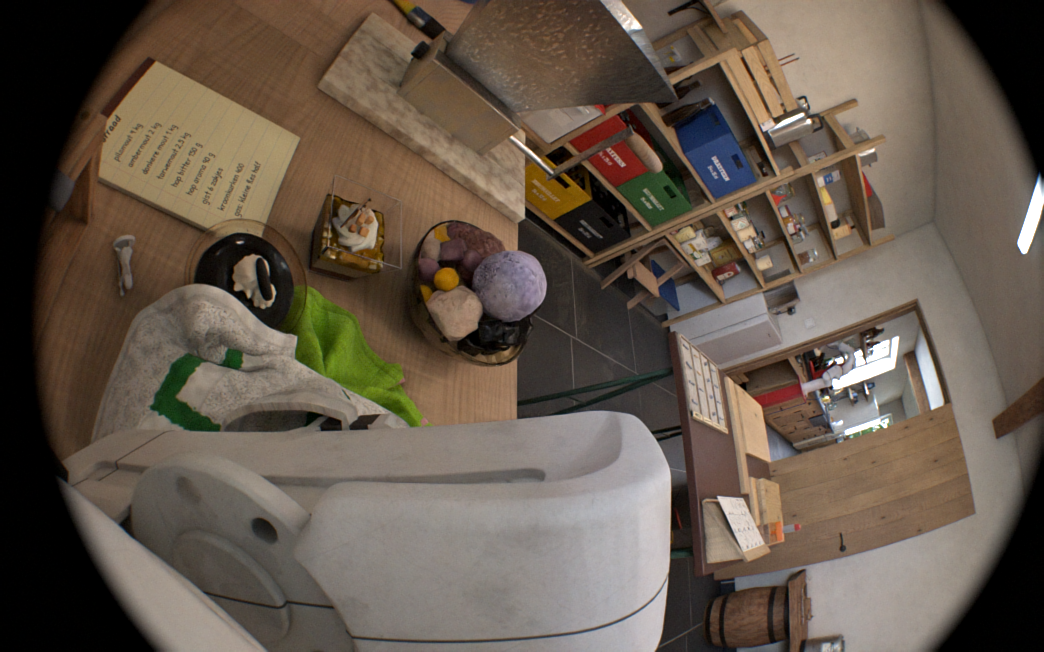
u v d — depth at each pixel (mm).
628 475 72
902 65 1678
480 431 121
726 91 2084
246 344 234
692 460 1263
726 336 3319
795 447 7574
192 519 65
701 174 2192
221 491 65
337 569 59
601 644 65
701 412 1409
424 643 62
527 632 63
